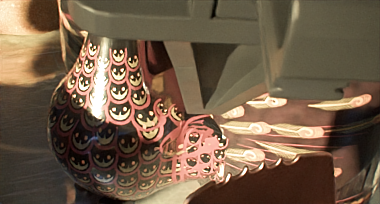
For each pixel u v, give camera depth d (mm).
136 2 81
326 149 162
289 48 59
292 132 160
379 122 163
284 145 163
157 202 200
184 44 109
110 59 161
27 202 195
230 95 150
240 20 81
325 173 127
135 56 163
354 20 58
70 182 204
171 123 170
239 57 137
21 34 281
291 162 123
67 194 199
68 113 169
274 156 166
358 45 59
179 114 172
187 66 126
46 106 241
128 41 161
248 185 121
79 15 81
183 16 80
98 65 163
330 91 68
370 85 151
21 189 200
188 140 175
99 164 168
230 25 81
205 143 175
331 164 125
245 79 145
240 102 152
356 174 173
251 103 161
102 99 164
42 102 243
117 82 163
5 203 193
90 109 165
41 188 201
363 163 171
